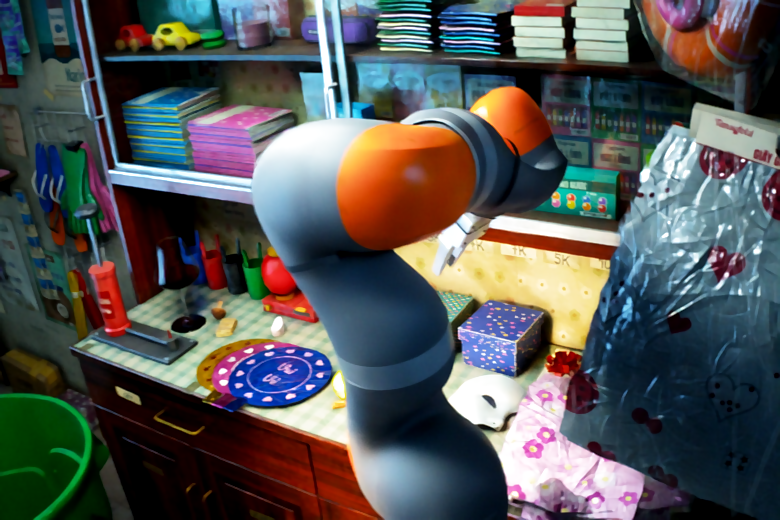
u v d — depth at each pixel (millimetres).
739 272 939
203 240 2273
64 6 2205
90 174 2349
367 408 897
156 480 2040
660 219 989
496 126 1066
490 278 1793
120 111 1977
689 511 1254
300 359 1795
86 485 1653
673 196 981
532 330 1690
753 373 940
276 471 1702
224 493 1881
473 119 951
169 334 1873
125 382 1897
